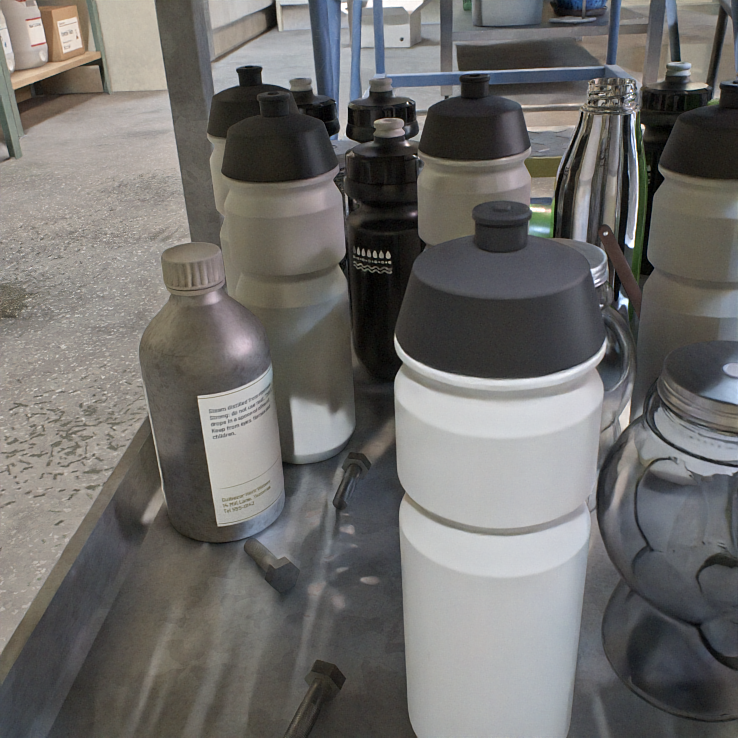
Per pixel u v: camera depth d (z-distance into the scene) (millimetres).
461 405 269
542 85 2979
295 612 452
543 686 324
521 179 523
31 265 1524
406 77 2120
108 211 1817
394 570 478
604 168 601
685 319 482
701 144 444
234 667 420
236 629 443
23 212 1843
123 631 446
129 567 491
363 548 496
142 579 482
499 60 3595
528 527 285
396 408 296
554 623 310
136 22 3214
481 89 511
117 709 400
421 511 308
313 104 799
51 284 1434
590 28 2625
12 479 907
